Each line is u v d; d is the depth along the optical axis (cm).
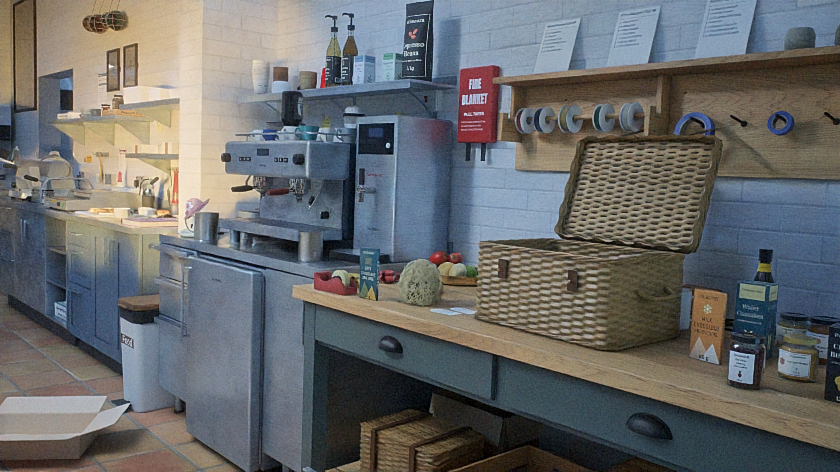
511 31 270.8
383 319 205.7
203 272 310.5
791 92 196.2
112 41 574.0
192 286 318.9
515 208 271.8
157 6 508.0
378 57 329.1
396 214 275.9
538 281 178.4
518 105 262.9
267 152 304.1
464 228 291.9
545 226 261.6
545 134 257.9
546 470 222.6
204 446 323.2
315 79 341.3
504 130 259.1
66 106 771.7
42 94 731.4
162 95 450.6
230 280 292.7
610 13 239.2
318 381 240.1
